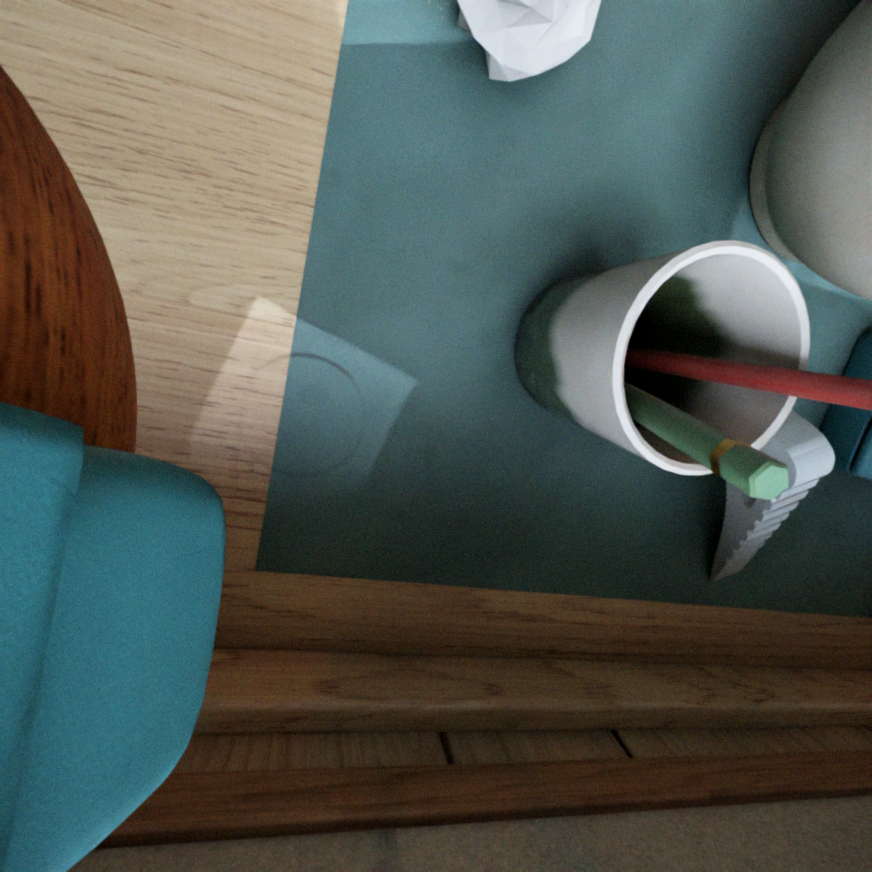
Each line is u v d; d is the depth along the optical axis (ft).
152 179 0.674
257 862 0.592
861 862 0.782
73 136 0.643
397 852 0.640
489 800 0.719
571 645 1.041
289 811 0.638
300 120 0.702
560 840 0.706
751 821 0.813
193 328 0.728
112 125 0.650
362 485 0.846
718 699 1.015
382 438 0.836
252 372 0.762
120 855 0.568
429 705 0.824
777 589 1.153
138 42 0.637
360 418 0.819
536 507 0.942
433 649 0.958
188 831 0.595
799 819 0.840
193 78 0.660
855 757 1.000
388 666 0.891
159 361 0.727
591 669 1.021
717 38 0.822
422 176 0.758
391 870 0.617
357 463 0.835
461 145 0.761
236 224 0.712
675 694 1.000
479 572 0.943
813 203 0.709
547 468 0.928
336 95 0.705
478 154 0.770
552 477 0.935
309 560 0.854
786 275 0.575
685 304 0.748
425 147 0.749
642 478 0.987
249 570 0.832
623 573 1.030
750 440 0.629
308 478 0.821
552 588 0.994
